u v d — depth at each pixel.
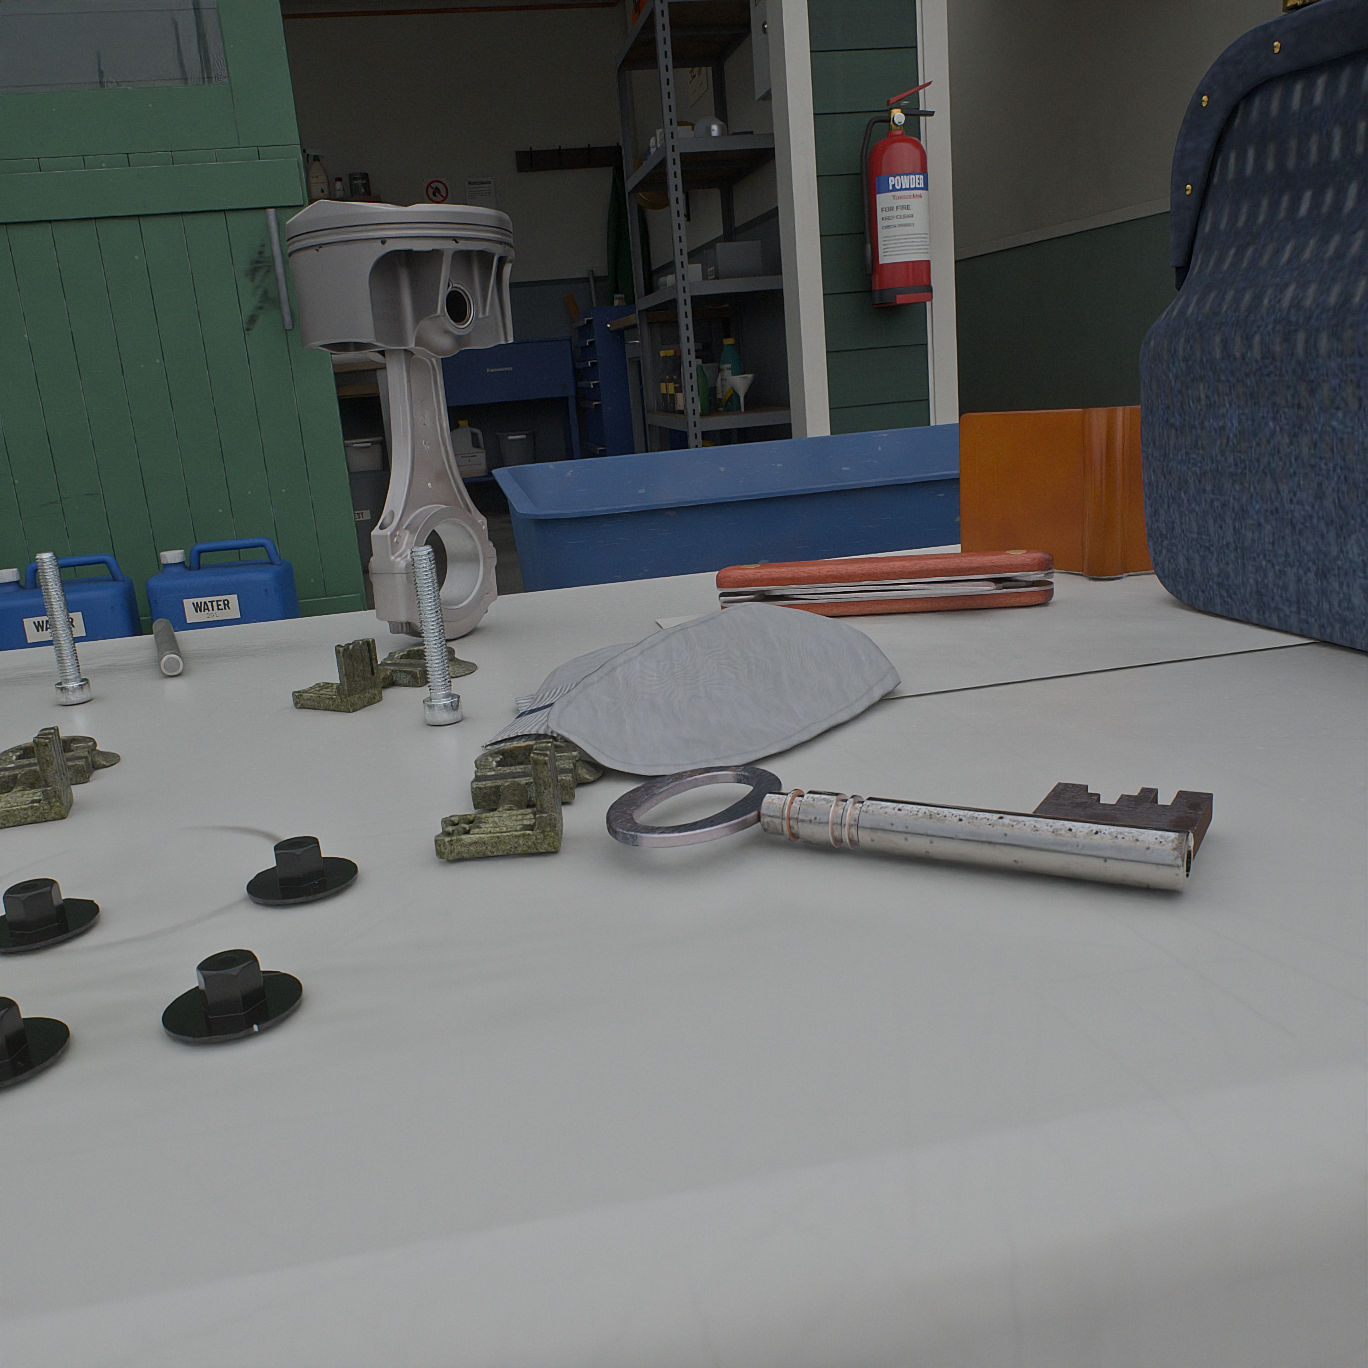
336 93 6.392
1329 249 0.393
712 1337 0.161
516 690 0.454
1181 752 0.331
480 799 0.327
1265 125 0.422
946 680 0.416
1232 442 0.436
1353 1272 0.176
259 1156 0.189
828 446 1.642
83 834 0.339
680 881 0.276
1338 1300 0.177
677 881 0.276
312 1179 0.182
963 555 0.516
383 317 0.494
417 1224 0.171
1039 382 5.214
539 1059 0.209
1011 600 0.512
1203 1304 0.172
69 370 2.908
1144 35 4.184
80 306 2.883
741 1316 0.162
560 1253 0.165
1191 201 0.457
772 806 0.286
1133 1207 0.172
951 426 1.668
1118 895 0.251
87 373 2.916
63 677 0.487
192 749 0.413
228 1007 0.227
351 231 0.478
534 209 6.692
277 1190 0.180
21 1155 0.194
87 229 2.850
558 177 6.679
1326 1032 0.198
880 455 1.656
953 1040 0.204
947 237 3.271
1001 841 0.258
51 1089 0.212
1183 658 0.418
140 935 0.271
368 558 5.026
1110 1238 0.170
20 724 0.465
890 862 0.277
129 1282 0.164
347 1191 0.179
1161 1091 0.186
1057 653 0.438
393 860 0.302
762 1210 0.170
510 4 6.451
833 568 0.519
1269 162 0.422
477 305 0.519
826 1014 0.216
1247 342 0.417
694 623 0.436
